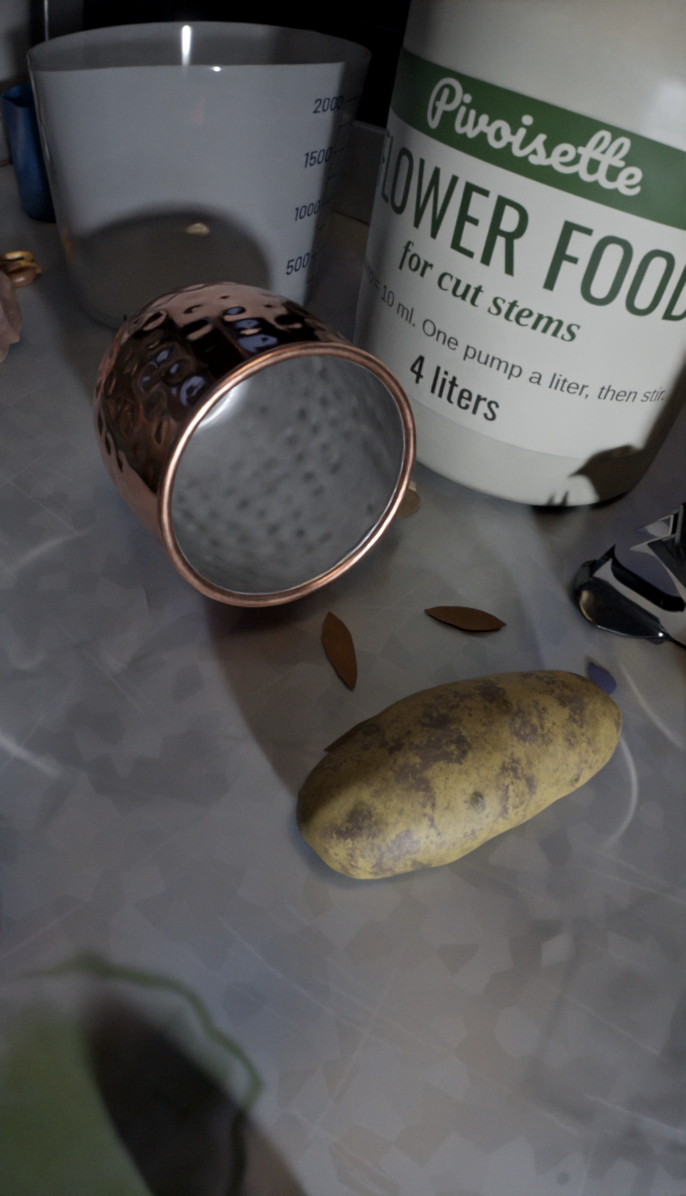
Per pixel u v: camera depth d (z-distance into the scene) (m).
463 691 0.183
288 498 0.249
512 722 0.172
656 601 0.244
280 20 4.028
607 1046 0.153
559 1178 0.129
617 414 0.233
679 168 0.158
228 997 0.153
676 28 0.133
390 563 0.249
